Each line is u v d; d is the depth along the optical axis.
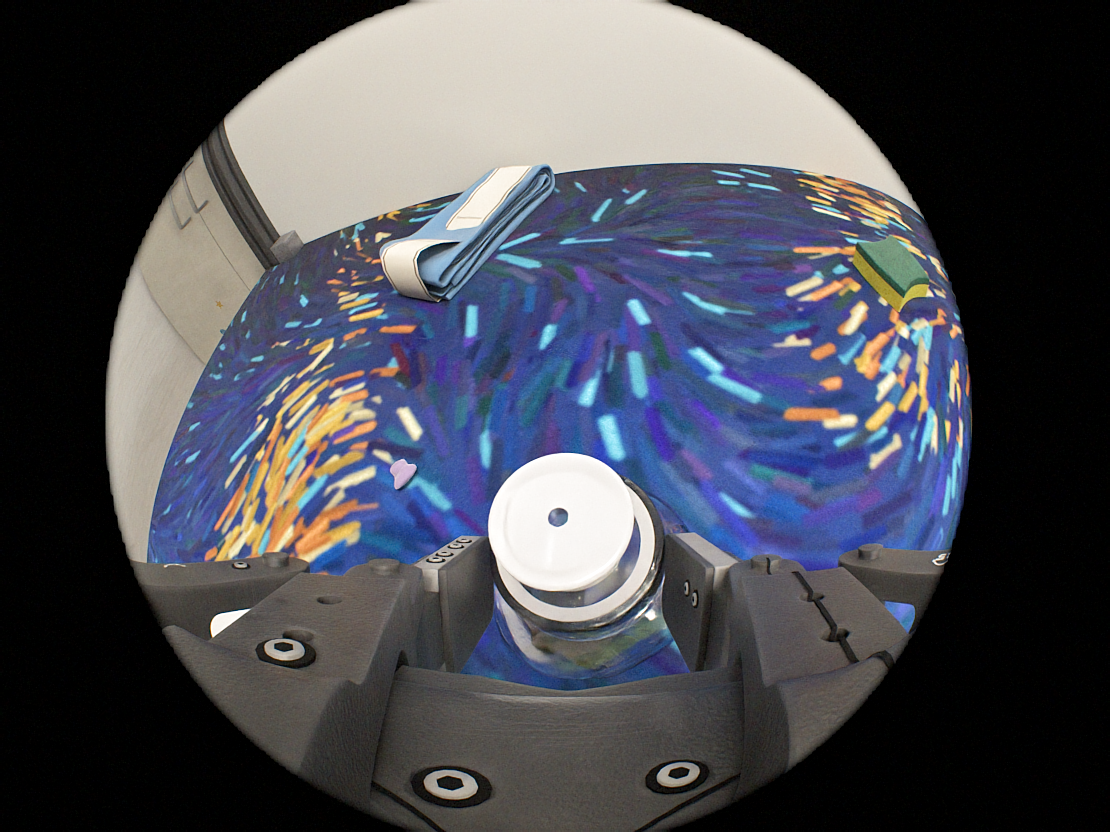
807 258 0.304
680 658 0.178
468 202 0.421
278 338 0.434
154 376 0.847
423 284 0.354
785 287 0.291
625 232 0.372
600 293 0.331
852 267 0.286
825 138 0.332
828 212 0.337
